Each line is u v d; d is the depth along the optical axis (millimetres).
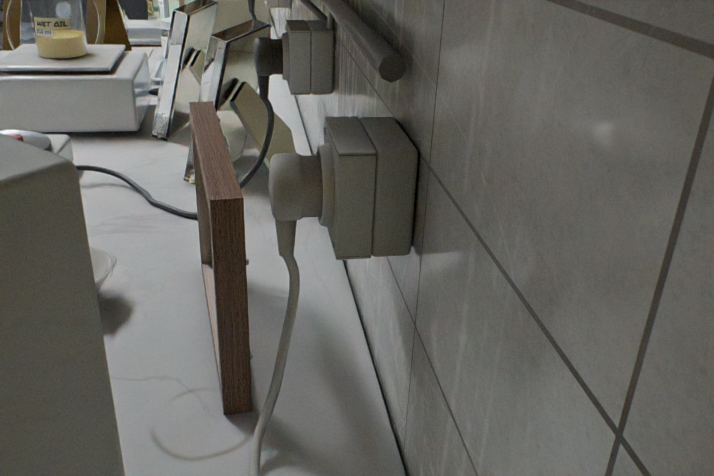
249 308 595
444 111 327
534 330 233
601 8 182
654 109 160
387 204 382
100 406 312
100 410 313
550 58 213
